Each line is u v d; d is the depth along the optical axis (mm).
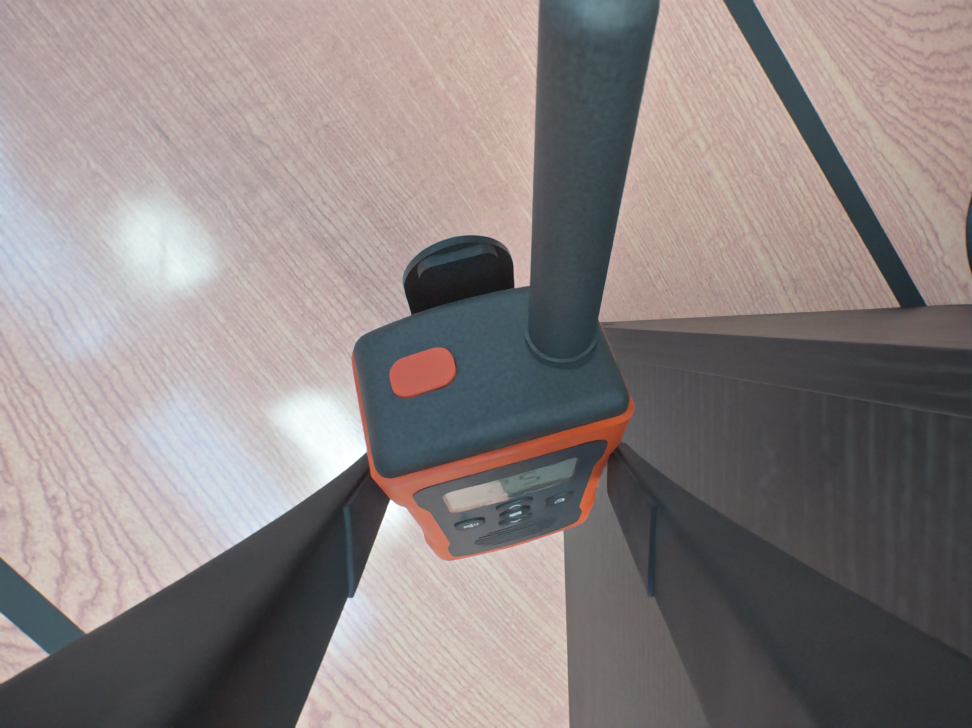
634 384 264
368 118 319
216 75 300
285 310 316
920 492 134
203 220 303
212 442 312
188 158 299
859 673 57
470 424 110
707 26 365
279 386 318
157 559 310
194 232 303
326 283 320
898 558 141
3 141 280
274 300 315
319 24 310
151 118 294
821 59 386
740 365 190
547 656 370
